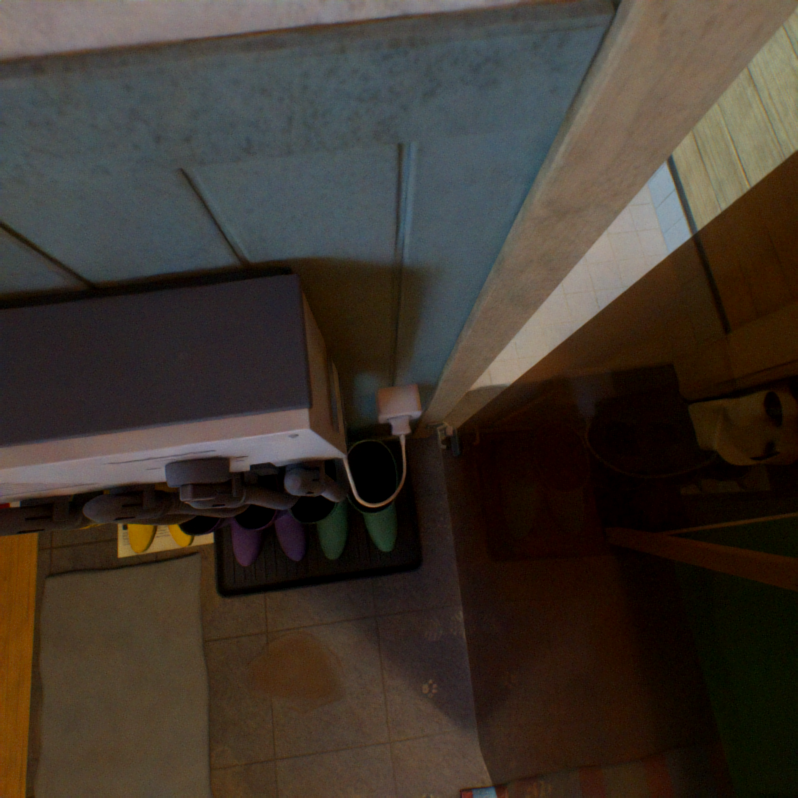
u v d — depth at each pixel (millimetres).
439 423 920
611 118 157
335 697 1076
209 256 229
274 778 1036
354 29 122
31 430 213
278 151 156
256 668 1090
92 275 231
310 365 245
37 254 209
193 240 213
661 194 1357
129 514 388
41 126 134
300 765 1042
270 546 1155
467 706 1070
